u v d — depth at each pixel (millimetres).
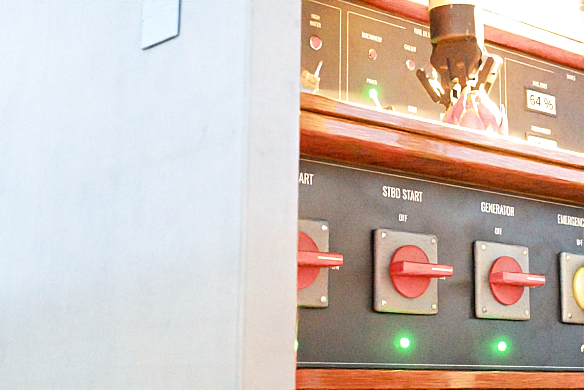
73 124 728
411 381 1280
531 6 1986
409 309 1348
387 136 1284
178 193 638
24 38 792
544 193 1561
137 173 669
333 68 1699
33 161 757
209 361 596
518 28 1949
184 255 625
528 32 1966
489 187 1501
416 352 1358
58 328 705
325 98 1230
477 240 1463
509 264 1473
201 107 635
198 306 610
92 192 701
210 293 604
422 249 1378
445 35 1636
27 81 780
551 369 1527
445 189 1436
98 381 665
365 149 1280
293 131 627
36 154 756
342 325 1284
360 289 1311
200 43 644
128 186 674
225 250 601
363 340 1303
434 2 1651
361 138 1255
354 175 1331
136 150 674
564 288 1560
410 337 1355
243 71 613
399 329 1345
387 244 1338
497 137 1420
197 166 629
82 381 677
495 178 1454
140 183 665
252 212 599
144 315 643
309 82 1298
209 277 607
